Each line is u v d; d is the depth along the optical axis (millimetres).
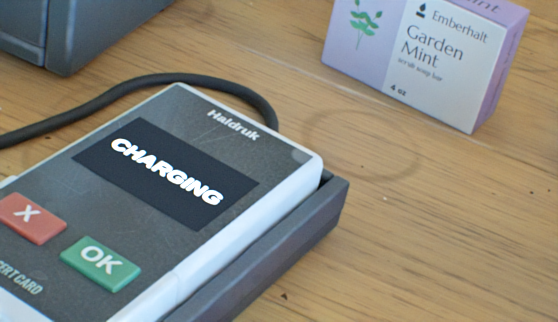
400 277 436
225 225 381
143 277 352
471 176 504
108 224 370
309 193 429
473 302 432
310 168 421
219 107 440
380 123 526
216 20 578
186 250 367
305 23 593
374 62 544
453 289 436
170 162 404
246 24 580
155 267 357
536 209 492
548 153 532
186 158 408
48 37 491
